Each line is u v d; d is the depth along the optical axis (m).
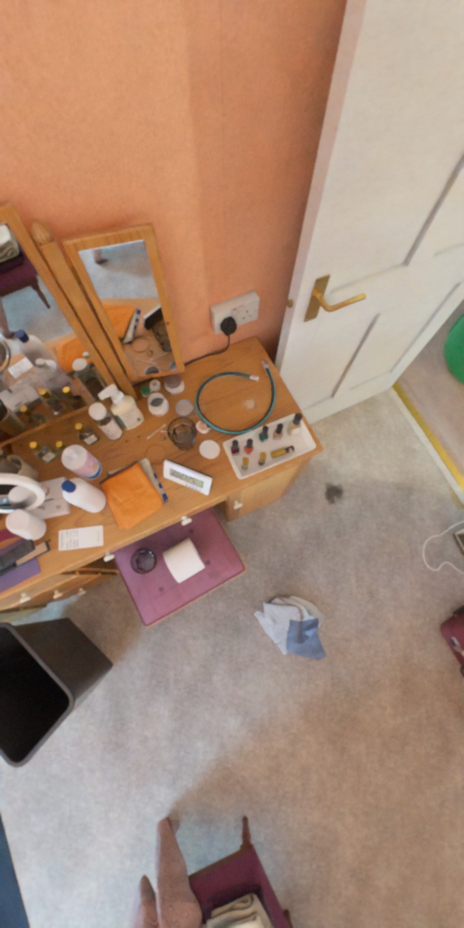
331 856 1.292
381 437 1.841
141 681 1.502
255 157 0.629
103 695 1.485
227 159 0.611
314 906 1.238
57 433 1.058
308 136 0.630
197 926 0.941
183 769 1.397
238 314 0.980
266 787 1.374
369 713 1.453
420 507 1.725
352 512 1.721
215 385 1.103
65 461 0.901
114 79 0.441
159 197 0.624
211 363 1.128
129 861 1.293
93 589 1.622
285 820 1.336
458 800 1.342
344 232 0.704
